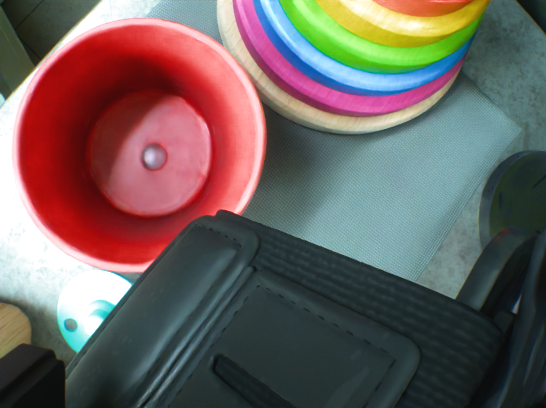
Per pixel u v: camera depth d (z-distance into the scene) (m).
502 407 0.068
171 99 0.331
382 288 0.079
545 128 0.370
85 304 0.307
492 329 0.069
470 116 0.361
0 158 0.329
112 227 0.296
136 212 0.331
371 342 0.074
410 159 0.357
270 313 0.088
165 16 0.338
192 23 0.340
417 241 0.358
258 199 0.346
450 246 0.362
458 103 0.360
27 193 0.239
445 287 0.363
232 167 0.285
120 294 0.309
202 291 0.100
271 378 0.080
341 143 0.351
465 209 0.363
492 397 0.069
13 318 0.299
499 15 0.364
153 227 0.312
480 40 0.363
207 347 0.092
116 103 0.327
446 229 0.360
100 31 0.240
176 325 0.099
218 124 0.314
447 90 0.359
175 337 0.098
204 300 0.099
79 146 0.316
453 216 0.361
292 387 0.077
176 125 0.332
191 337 0.096
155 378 0.094
